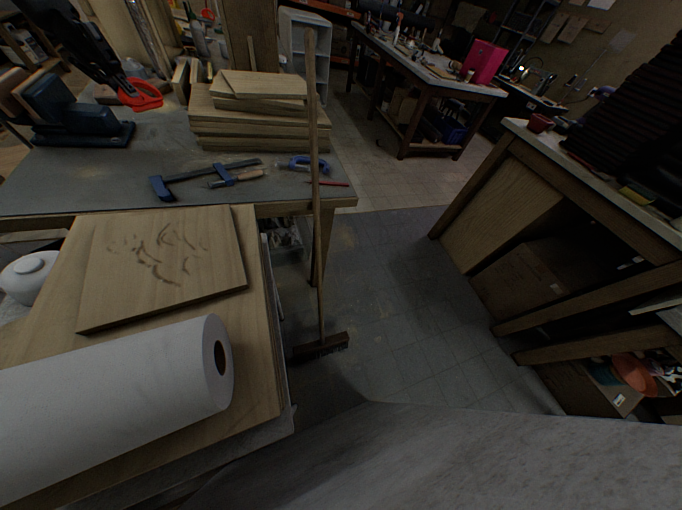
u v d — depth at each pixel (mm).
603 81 2633
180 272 330
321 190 692
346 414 886
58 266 312
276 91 676
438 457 276
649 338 816
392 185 2241
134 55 901
